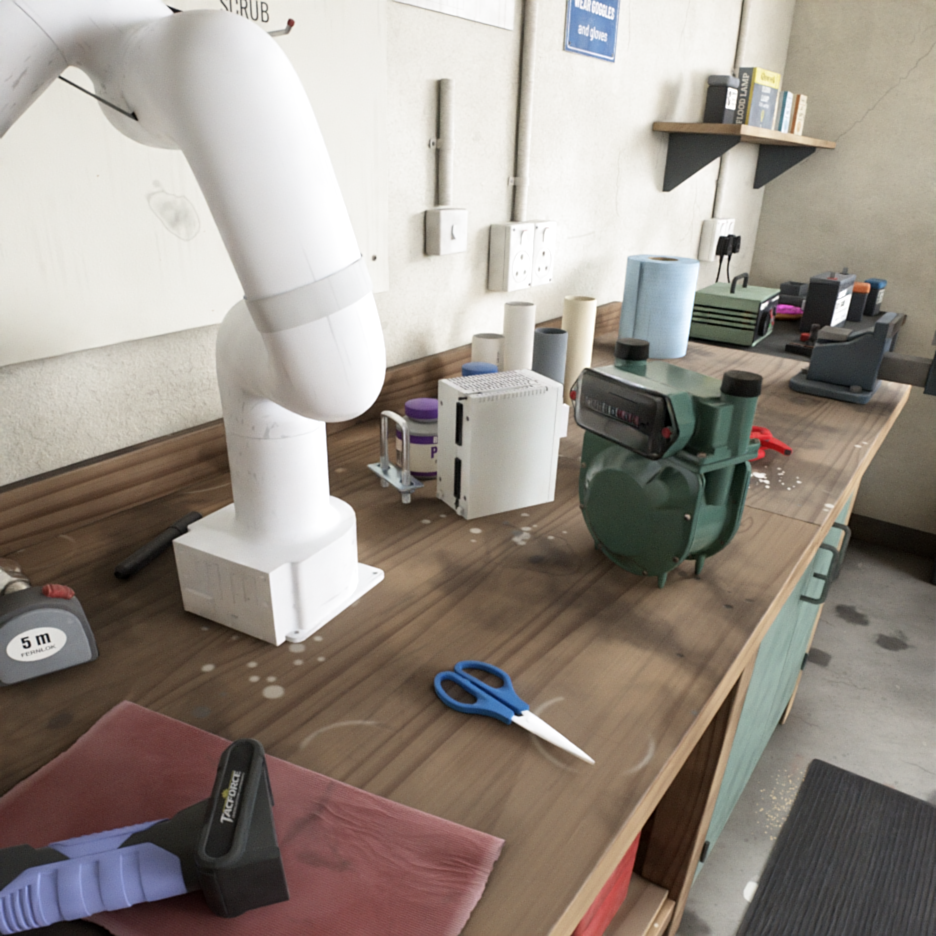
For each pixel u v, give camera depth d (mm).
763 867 1415
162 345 835
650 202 1764
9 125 428
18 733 513
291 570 607
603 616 675
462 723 543
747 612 687
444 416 838
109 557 740
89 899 366
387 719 544
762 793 1589
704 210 2065
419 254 1146
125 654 601
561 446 1059
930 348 2347
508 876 426
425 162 1096
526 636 644
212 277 822
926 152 2163
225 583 617
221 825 389
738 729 1097
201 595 637
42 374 734
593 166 1497
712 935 1282
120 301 743
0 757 492
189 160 408
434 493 903
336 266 461
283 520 627
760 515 875
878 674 1974
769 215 2478
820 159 2331
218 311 842
